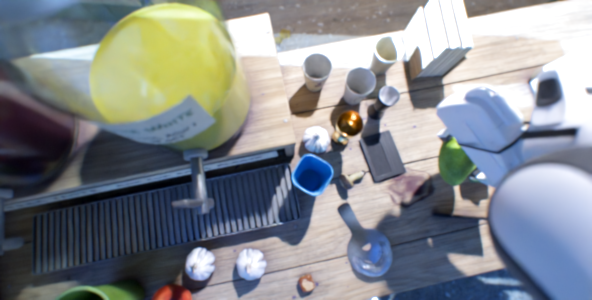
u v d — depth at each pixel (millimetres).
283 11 1644
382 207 496
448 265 472
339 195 501
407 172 511
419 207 495
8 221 492
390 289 463
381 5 1651
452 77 556
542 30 582
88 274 471
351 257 475
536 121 242
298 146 523
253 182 479
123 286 423
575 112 217
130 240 457
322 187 431
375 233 484
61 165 364
